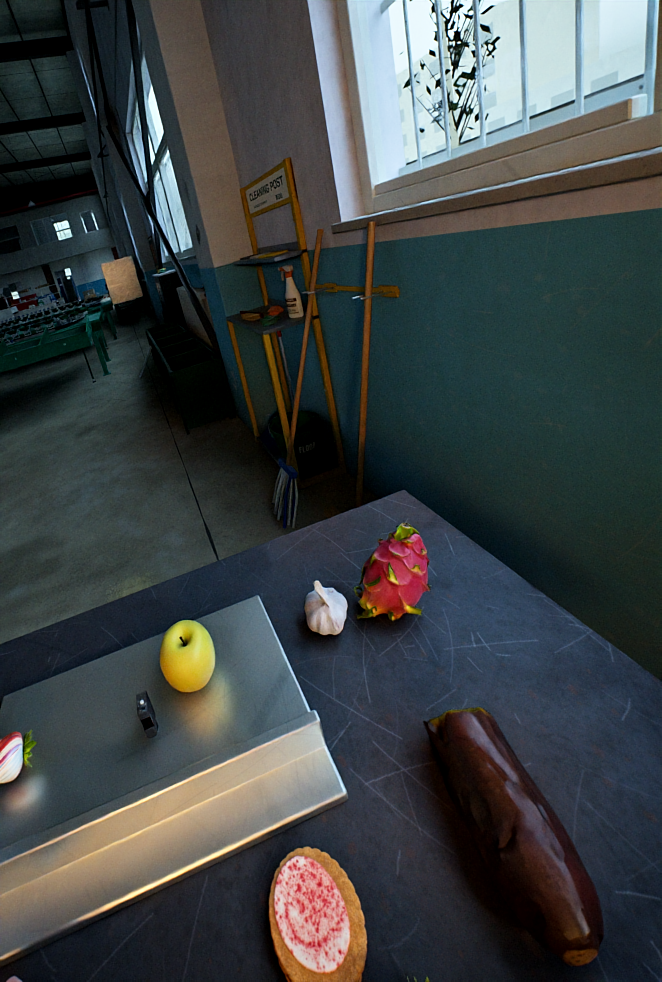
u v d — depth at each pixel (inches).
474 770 13.14
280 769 15.68
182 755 16.97
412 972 11.13
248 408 104.53
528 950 10.98
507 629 18.69
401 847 13.31
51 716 19.98
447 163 44.56
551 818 11.80
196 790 15.12
